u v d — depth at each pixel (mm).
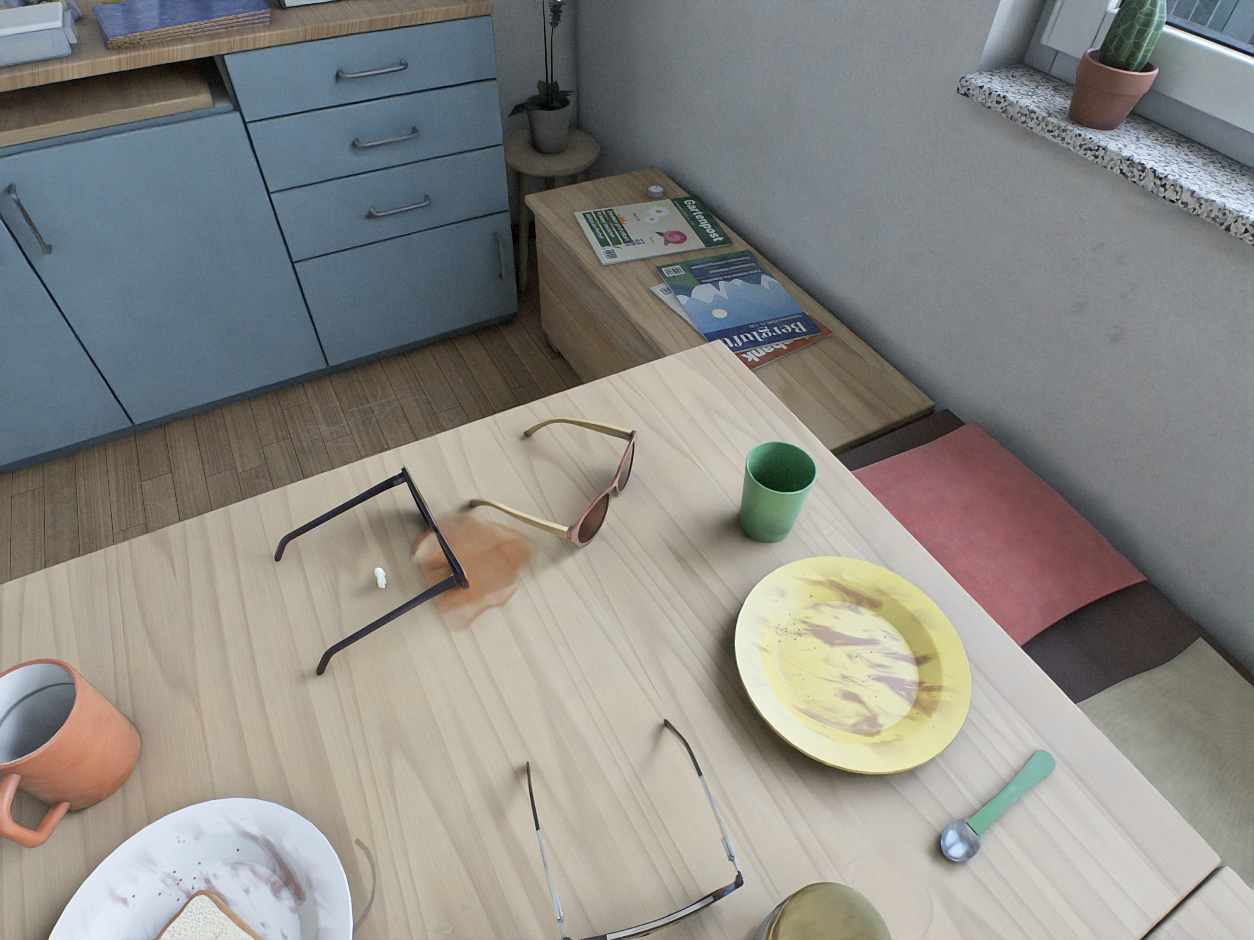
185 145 1377
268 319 1703
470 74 1552
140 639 620
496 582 672
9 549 1550
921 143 1169
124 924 472
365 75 1419
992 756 576
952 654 614
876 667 621
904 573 693
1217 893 510
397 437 1813
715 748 575
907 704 600
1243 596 953
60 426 1622
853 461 1193
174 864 495
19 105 1309
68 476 1694
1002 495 1069
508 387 1950
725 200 1707
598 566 688
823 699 601
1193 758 872
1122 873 519
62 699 537
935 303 1260
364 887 500
